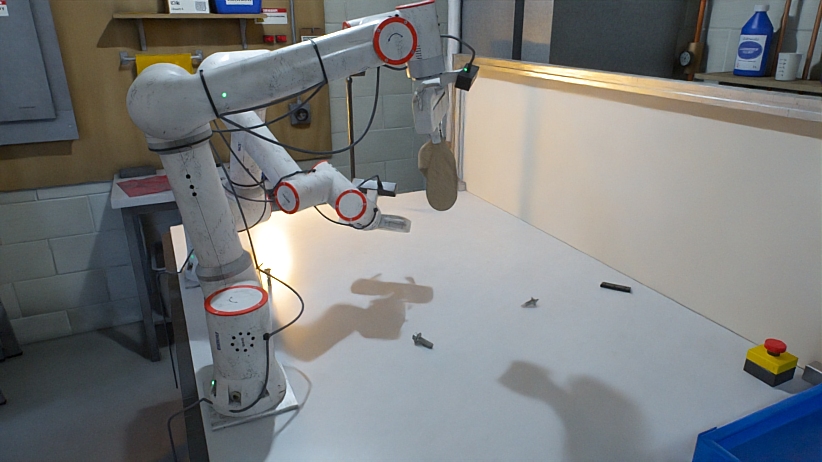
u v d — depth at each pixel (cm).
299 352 126.6
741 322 132.9
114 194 248.6
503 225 203.4
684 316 142.2
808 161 113.5
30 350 284.2
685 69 222.6
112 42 262.5
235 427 103.6
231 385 104.4
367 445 99.3
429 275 164.2
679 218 144.4
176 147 99.3
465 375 118.7
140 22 264.5
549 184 190.8
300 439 100.7
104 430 229.8
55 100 251.7
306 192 129.8
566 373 119.5
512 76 200.4
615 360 124.0
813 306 117.1
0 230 268.7
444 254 178.6
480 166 230.0
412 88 339.3
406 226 150.7
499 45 225.7
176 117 87.4
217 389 105.6
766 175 121.8
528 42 208.5
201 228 107.2
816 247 114.7
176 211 301.8
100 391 253.5
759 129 121.7
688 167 139.5
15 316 283.6
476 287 157.1
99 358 277.8
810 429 97.2
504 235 194.2
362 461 95.8
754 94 117.4
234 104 89.9
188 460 214.5
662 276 152.4
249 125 133.1
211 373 119.1
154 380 261.3
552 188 189.7
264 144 132.1
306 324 138.1
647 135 149.6
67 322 295.6
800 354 121.1
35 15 238.7
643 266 158.1
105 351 283.6
